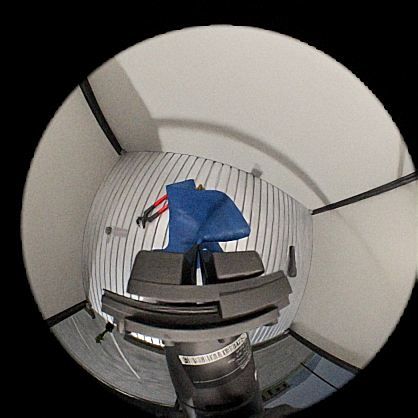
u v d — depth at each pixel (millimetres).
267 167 348
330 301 201
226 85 67
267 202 421
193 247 106
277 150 248
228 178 398
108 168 225
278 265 378
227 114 163
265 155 291
